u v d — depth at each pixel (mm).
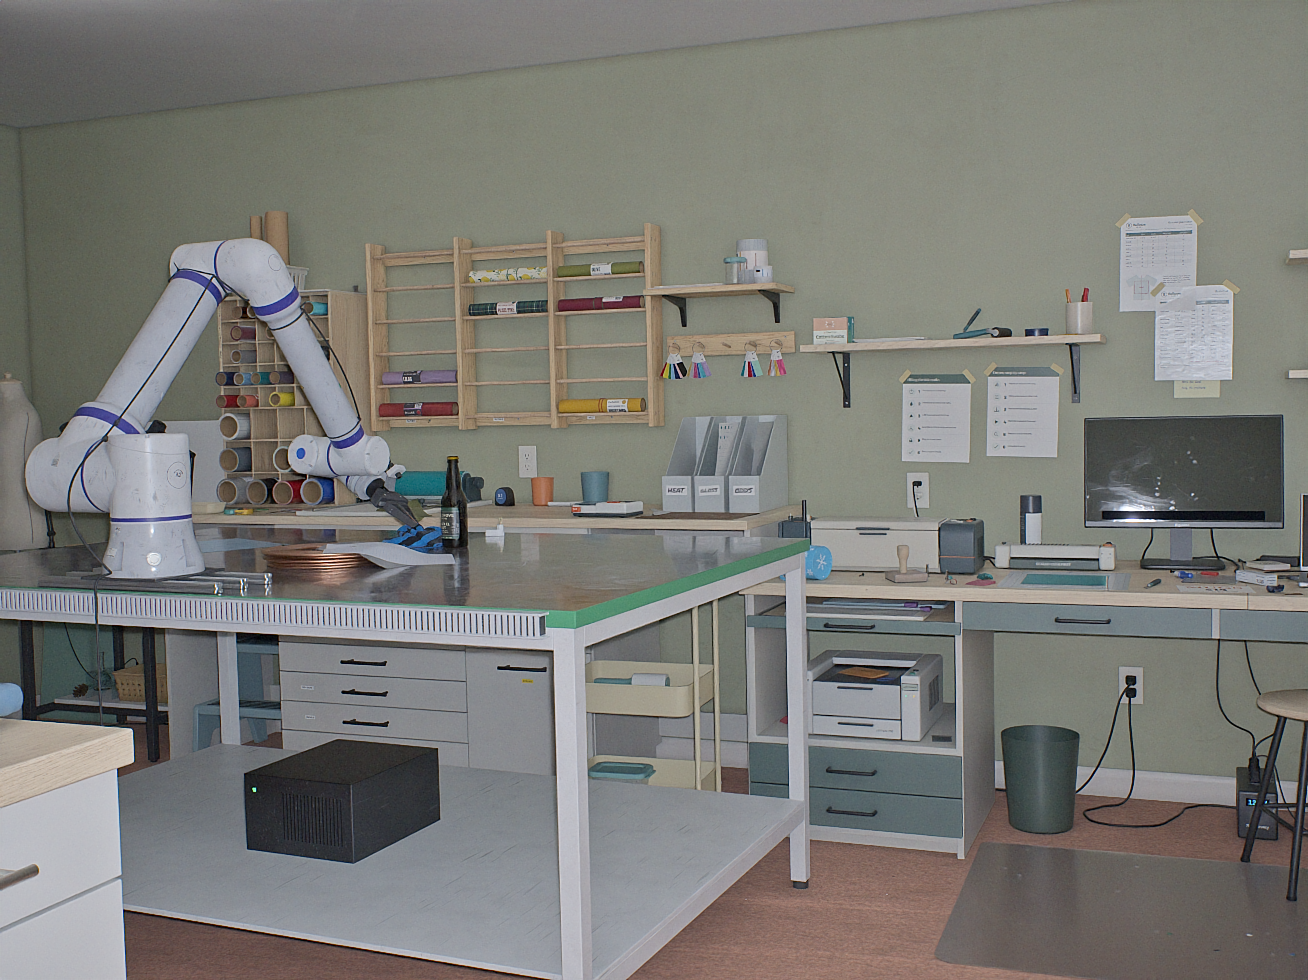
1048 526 4396
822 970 3080
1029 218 4359
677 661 4882
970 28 4389
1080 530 4361
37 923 1411
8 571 3214
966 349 4454
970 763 3899
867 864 3777
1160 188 4215
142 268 5620
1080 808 4246
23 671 5254
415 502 4637
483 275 4960
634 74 4805
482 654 4479
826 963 3118
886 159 4509
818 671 4026
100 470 2838
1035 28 4318
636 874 3039
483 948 2642
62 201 5748
